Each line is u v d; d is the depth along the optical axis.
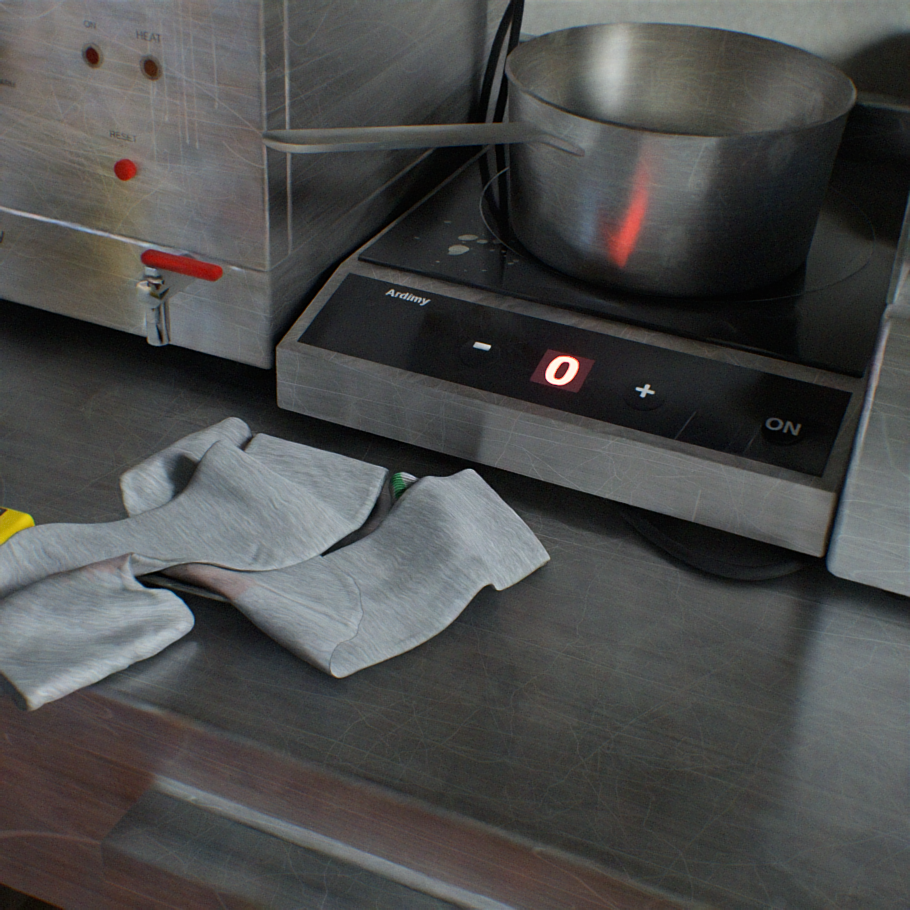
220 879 0.622
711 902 0.544
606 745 0.610
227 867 0.628
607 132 0.758
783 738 0.620
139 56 0.760
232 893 0.618
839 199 0.937
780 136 0.755
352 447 0.795
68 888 0.724
